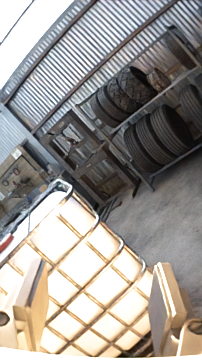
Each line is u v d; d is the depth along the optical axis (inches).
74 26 160.12
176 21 140.45
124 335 67.67
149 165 157.53
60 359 2.55
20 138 222.88
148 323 68.99
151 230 128.88
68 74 180.70
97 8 149.02
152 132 149.02
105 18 151.93
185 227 109.51
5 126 220.96
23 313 3.98
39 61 177.33
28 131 211.48
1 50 183.47
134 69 145.19
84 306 64.37
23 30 169.99
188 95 133.59
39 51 176.43
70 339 64.39
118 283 65.75
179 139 143.43
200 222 104.12
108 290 65.35
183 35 137.75
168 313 4.08
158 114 146.13
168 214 128.51
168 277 4.90
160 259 105.33
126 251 69.14
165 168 161.93
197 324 3.86
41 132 213.83
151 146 149.51
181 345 3.44
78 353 65.27
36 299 4.44
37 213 81.63
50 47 168.53
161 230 122.06
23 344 3.89
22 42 175.99
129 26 150.56
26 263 60.77
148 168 159.49
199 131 174.65
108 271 64.87
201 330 3.73
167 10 137.80
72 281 62.18
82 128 174.26
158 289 4.90
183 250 98.80
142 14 144.16
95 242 63.74
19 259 61.20
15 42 176.85
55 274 62.07
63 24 160.63
